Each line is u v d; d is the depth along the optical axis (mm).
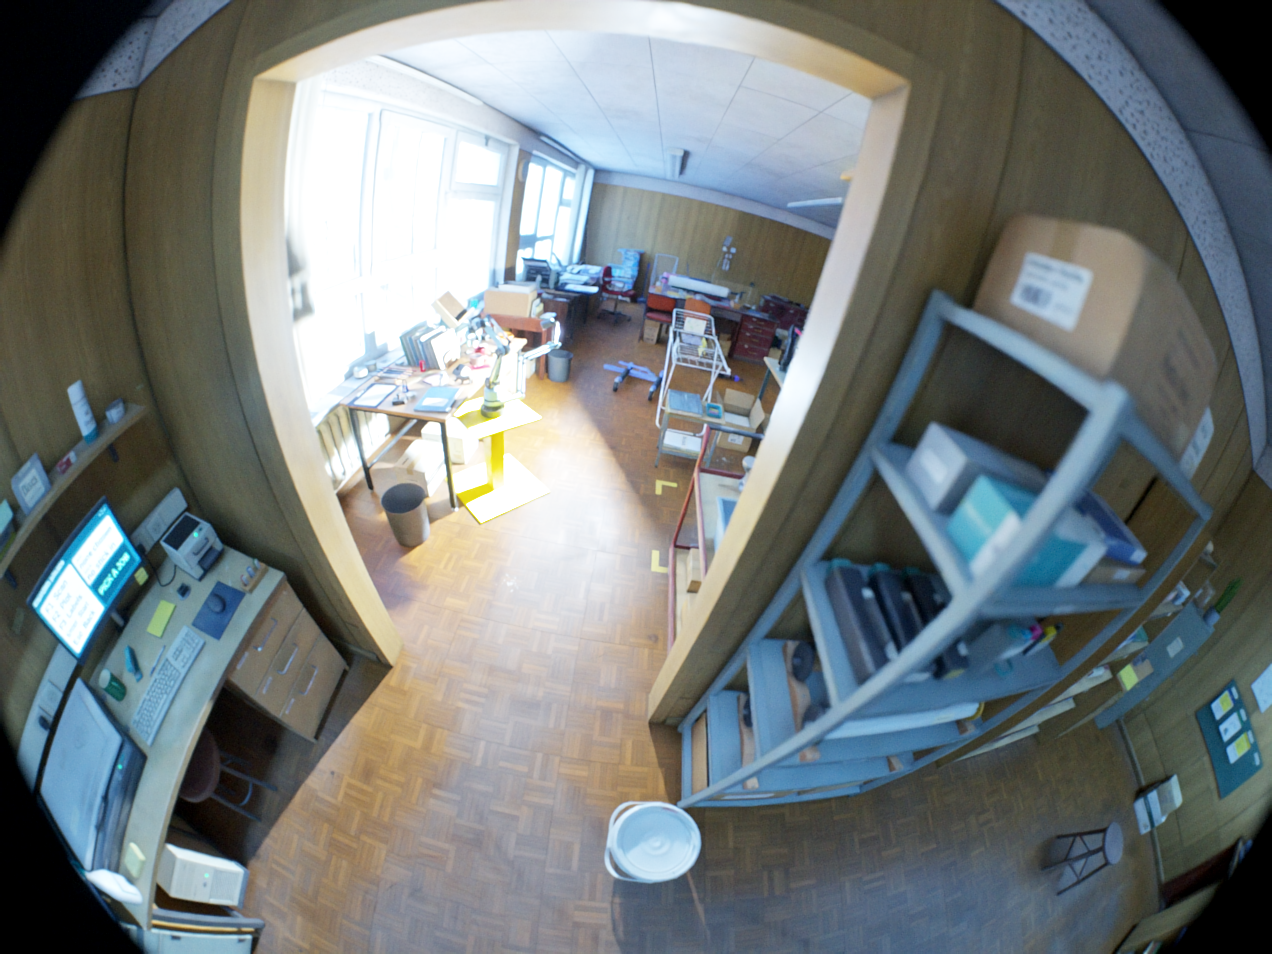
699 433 3837
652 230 7405
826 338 618
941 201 433
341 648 1458
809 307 8238
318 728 1114
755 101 1675
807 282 7888
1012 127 305
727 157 3523
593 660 1809
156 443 683
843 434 712
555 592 2086
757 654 1053
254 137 309
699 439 3306
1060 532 356
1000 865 878
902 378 594
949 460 489
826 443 726
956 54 251
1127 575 449
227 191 353
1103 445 225
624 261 7454
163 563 719
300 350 1398
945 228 459
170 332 518
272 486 855
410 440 2865
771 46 352
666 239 7518
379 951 456
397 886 730
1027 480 471
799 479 764
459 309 2742
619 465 3152
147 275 386
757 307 8341
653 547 2512
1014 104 274
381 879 726
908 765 1103
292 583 1177
